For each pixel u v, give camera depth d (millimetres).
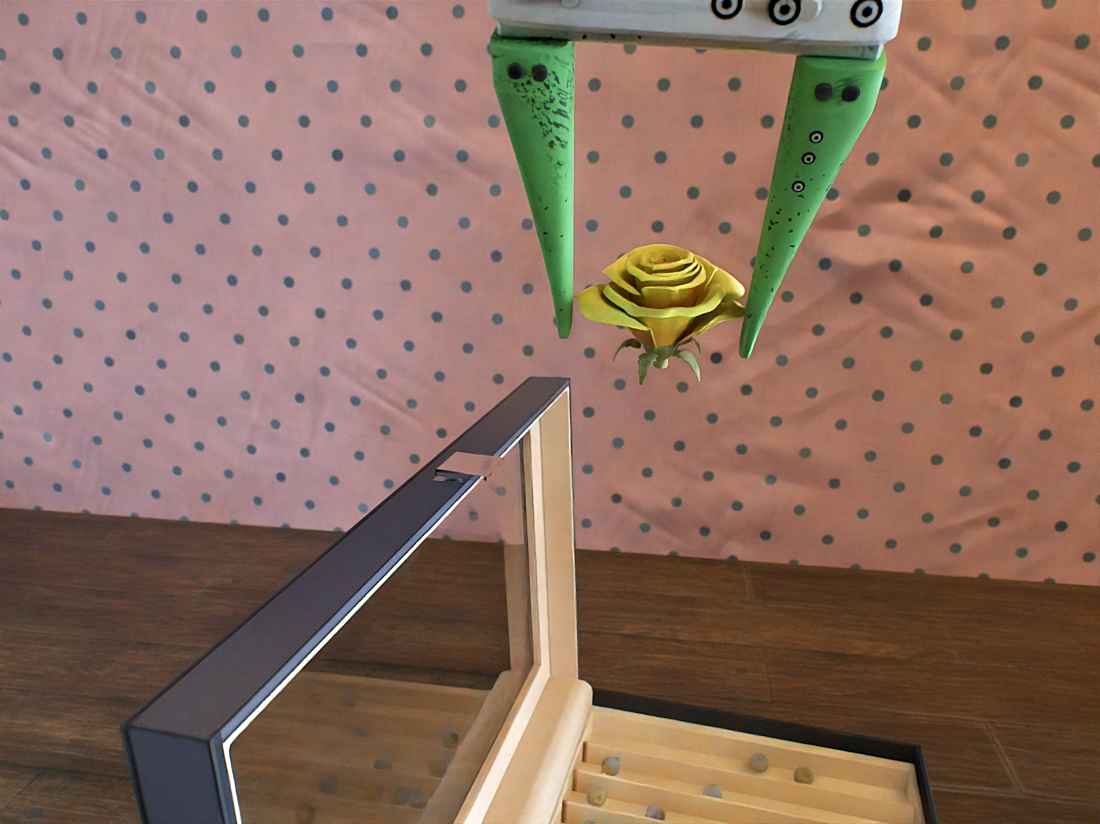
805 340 821
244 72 821
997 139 743
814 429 848
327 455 938
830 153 221
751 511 885
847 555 884
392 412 910
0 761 601
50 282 923
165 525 979
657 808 484
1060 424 810
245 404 934
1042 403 807
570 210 258
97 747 615
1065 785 584
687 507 894
